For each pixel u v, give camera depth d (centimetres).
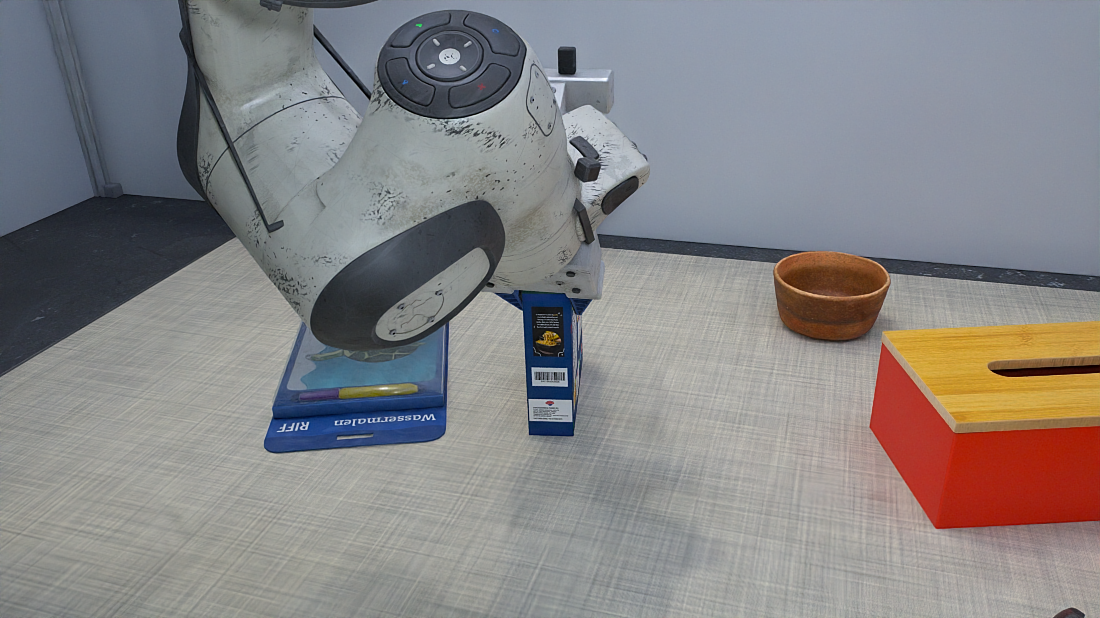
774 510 64.4
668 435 73.3
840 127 99.8
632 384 80.7
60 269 109.9
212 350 89.2
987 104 94.3
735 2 97.6
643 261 105.8
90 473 71.2
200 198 131.7
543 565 60.1
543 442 73.0
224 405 79.8
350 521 64.8
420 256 43.4
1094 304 92.0
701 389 79.6
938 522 61.7
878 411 71.2
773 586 57.6
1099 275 98.2
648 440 72.8
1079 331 68.5
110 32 124.0
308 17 44.5
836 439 72.0
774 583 57.9
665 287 99.1
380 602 57.5
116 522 65.6
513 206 47.0
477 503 66.2
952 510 61.3
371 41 112.7
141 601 58.3
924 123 97.0
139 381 84.1
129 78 126.4
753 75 100.3
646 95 104.9
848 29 95.3
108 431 76.6
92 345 91.0
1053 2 88.6
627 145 56.5
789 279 92.0
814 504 64.8
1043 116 93.2
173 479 70.1
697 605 56.4
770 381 80.4
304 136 45.6
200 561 61.5
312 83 47.9
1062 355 65.3
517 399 79.1
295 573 60.1
